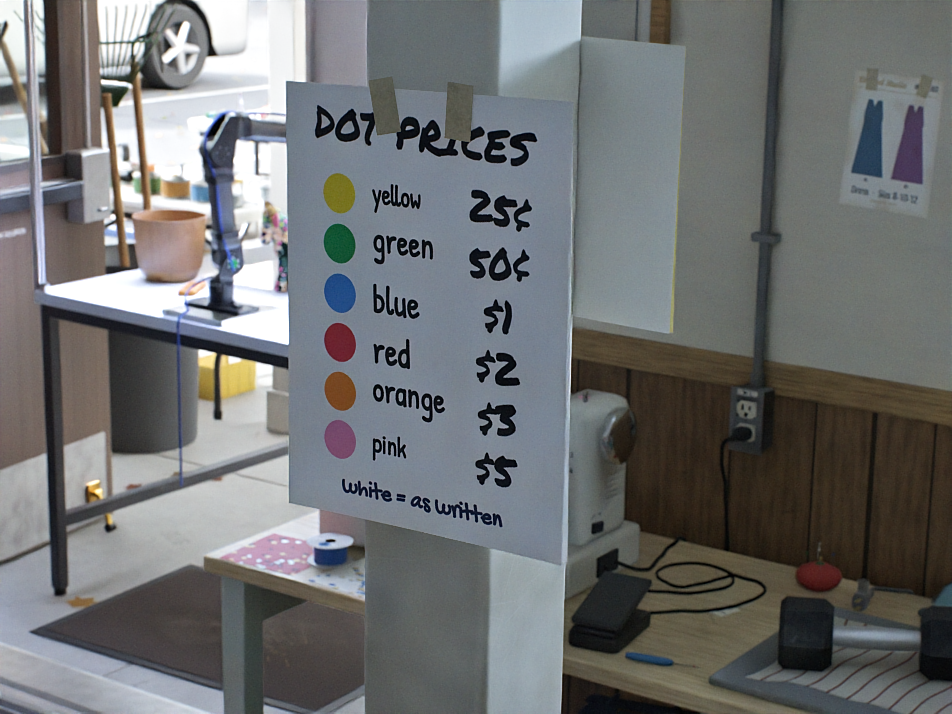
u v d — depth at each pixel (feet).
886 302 10.127
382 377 4.078
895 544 10.353
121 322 15.584
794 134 10.245
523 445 3.895
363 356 4.098
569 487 9.956
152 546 17.979
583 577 10.028
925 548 10.258
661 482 11.123
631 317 4.099
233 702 10.748
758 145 10.376
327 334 4.143
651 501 11.186
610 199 4.073
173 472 20.155
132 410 20.640
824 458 10.498
